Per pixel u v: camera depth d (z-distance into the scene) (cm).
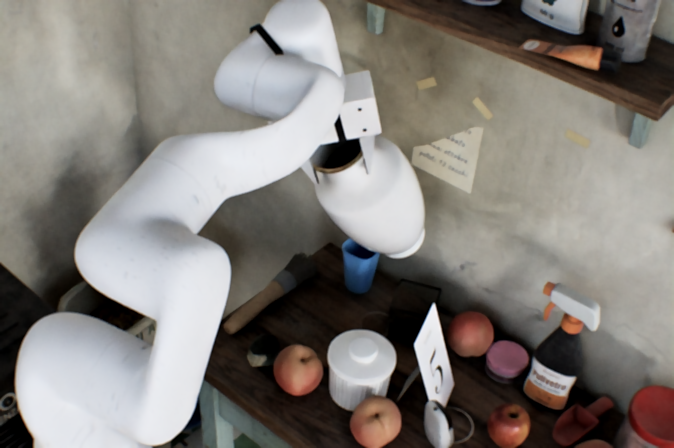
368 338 131.5
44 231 188.8
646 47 96.7
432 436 125.6
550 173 126.1
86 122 184.5
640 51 96.3
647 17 93.3
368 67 140.8
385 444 128.1
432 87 133.7
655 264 120.5
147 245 70.0
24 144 172.9
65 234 194.8
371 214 122.4
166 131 191.3
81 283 191.5
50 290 198.9
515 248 137.8
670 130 109.2
